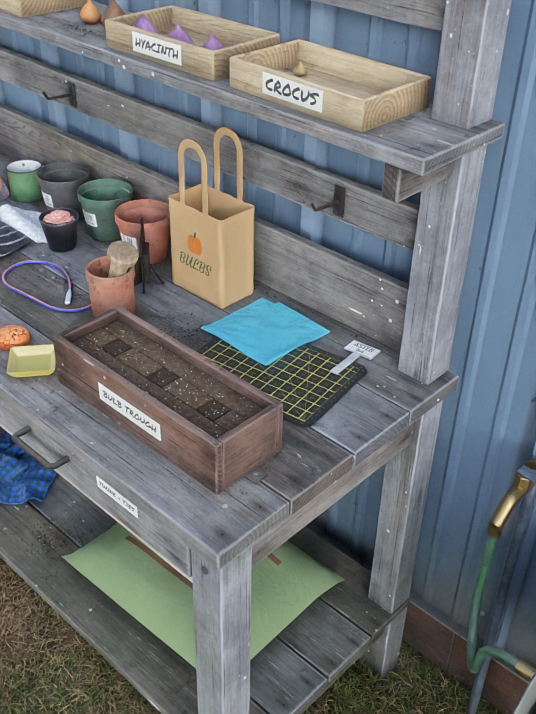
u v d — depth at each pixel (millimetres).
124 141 2154
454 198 1391
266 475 1388
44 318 1756
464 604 2015
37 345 1640
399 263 1728
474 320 1650
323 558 2107
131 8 1975
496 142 1467
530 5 1330
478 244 1577
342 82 1470
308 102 1348
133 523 1469
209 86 1463
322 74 1504
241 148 1701
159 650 1880
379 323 1690
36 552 2100
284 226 1917
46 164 2313
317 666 1857
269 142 1843
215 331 1708
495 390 1689
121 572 1938
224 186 2003
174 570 1938
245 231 1753
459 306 1666
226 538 1277
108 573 1954
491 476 1786
